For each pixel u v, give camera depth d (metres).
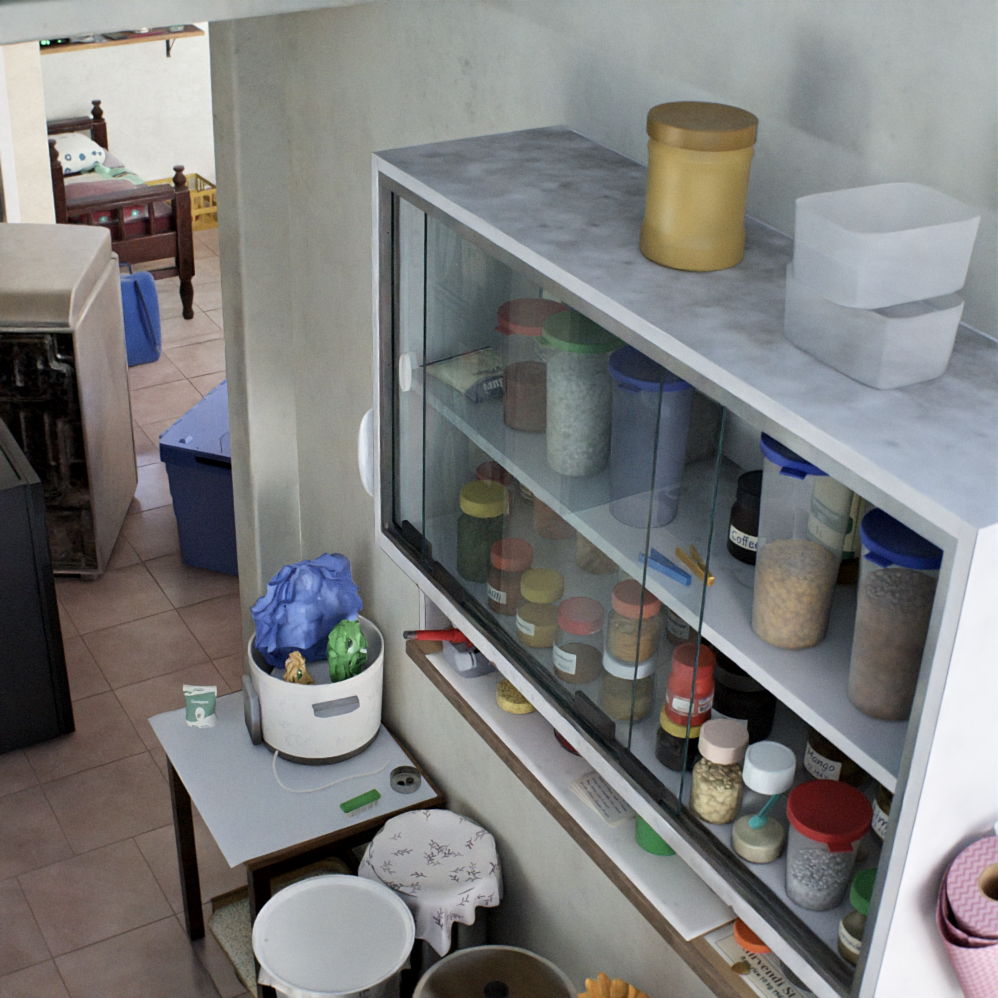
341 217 2.921
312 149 2.969
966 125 1.529
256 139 3.036
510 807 2.862
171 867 3.753
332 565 3.098
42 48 6.938
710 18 1.841
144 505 5.284
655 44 1.948
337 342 3.076
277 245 3.166
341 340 3.056
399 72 2.580
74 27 2.287
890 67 1.601
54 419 4.565
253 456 3.365
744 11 1.784
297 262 3.166
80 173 6.956
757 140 1.820
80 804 3.939
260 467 3.383
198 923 3.524
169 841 3.834
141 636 4.607
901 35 1.576
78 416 4.579
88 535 4.771
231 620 4.699
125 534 5.113
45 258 4.644
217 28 2.969
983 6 1.471
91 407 4.625
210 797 3.034
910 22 1.561
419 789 3.083
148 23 2.346
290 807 3.020
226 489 4.747
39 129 5.761
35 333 4.445
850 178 1.696
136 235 6.450
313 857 2.985
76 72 7.319
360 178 2.808
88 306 4.565
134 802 3.956
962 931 1.393
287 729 3.082
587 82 2.101
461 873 2.832
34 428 4.578
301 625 3.132
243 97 2.982
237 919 3.396
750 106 1.816
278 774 3.106
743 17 1.788
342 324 3.033
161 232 6.471
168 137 7.721
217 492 4.765
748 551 1.766
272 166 3.081
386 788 3.082
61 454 4.626
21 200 5.846
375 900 2.720
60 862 3.747
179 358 6.336
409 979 2.901
